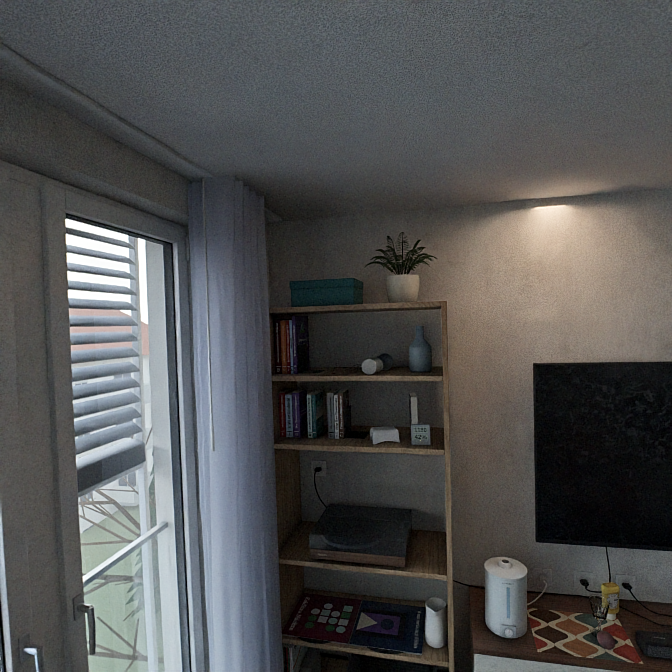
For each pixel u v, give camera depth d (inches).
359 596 88.16
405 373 73.70
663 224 75.26
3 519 39.19
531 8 30.63
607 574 78.91
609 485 75.77
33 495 43.03
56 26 30.83
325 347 90.30
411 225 85.49
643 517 74.62
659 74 39.35
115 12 29.75
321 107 44.20
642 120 48.73
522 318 81.19
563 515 77.68
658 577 76.93
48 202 44.68
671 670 61.57
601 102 44.47
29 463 42.74
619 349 77.48
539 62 37.26
